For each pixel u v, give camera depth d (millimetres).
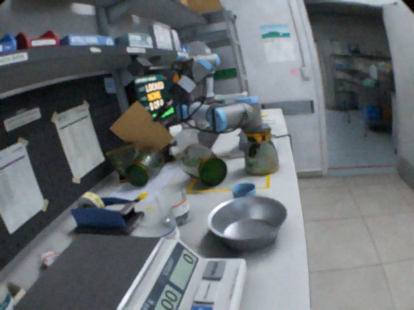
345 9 4148
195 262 402
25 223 588
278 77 2300
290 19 1944
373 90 3285
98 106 933
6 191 525
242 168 851
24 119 581
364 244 1549
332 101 6085
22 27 499
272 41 2123
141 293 306
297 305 326
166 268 354
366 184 2287
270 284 379
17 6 437
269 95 2419
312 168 2661
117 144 1064
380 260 1355
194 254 412
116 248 386
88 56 539
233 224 557
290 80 2280
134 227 617
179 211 582
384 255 1378
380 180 2284
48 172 690
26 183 600
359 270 1355
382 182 2237
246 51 2250
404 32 1298
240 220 563
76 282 319
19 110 557
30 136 612
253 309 341
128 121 899
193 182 821
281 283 375
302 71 2186
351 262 1444
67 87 752
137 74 748
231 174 822
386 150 2979
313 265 1536
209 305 320
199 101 1018
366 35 4729
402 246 1373
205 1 1658
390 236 1515
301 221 514
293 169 764
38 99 628
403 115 1941
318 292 1318
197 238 540
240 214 563
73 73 698
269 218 534
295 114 2438
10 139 537
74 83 785
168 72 835
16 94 537
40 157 657
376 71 4771
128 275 321
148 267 354
